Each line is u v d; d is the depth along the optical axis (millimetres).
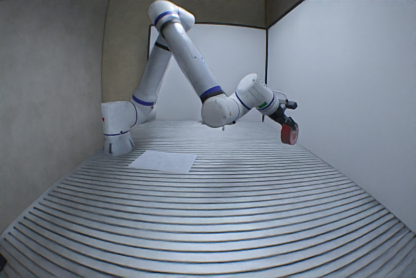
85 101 1435
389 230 281
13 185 495
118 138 806
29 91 654
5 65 366
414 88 258
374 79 444
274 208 473
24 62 537
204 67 563
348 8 466
